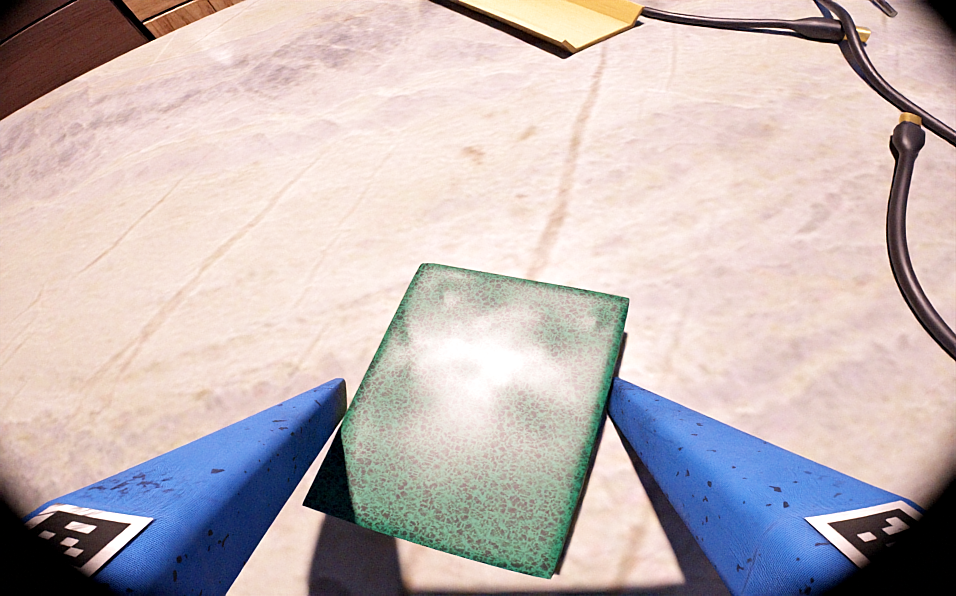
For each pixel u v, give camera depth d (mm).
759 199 195
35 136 326
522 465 124
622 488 142
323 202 232
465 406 135
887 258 170
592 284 184
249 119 283
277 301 203
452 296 154
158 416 180
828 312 163
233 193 246
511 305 150
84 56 576
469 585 132
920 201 181
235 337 196
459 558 137
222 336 197
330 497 125
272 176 249
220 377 186
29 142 322
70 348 206
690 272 181
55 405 190
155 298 215
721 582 121
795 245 180
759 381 154
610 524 137
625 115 234
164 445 172
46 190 281
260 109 287
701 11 279
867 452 134
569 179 216
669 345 166
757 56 247
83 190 273
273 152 260
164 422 178
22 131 336
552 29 281
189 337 199
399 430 133
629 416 130
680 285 178
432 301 154
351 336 188
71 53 562
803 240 181
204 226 236
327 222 224
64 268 237
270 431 103
